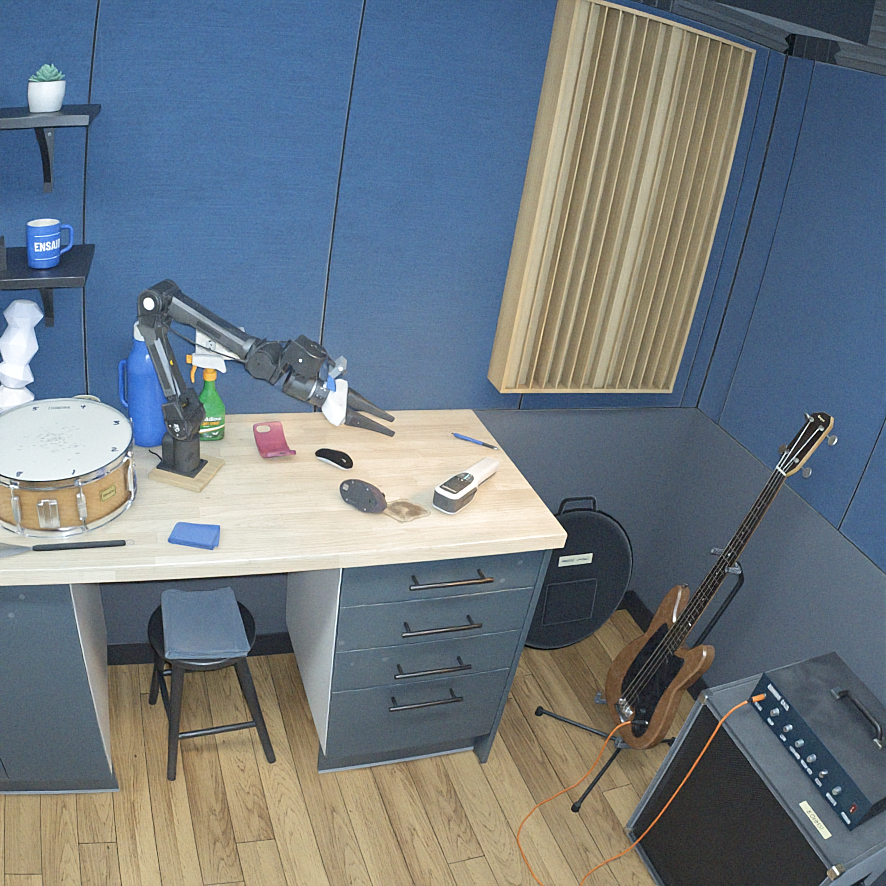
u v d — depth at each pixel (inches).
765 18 71.36
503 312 82.44
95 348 70.07
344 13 61.76
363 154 69.61
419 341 82.03
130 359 66.76
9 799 68.46
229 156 65.43
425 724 79.32
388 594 67.65
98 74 57.12
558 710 96.71
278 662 96.81
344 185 70.62
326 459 72.76
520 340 82.01
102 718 69.07
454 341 83.44
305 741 86.07
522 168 75.54
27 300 63.31
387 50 64.91
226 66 60.92
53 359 68.97
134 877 64.82
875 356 71.36
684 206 79.67
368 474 72.71
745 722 64.38
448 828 78.10
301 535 62.72
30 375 65.10
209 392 71.10
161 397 68.92
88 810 70.47
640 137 74.78
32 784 69.42
